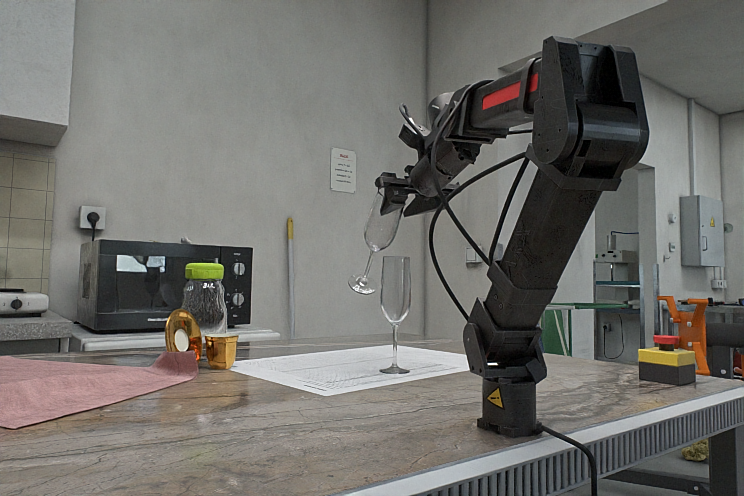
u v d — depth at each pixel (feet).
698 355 6.821
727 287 17.607
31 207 5.744
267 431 1.904
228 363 3.170
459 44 8.938
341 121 8.367
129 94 6.443
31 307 4.559
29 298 4.554
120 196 6.326
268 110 7.588
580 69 1.529
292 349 4.141
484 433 1.925
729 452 2.975
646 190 15.116
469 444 1.791
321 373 3.096
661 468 9.451
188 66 6.905
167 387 2.636
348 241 8.342
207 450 1.684
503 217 1.839
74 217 6.018
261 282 7.396
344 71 8.449
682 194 16.005
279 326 7.535
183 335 3.159
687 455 9.946
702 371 6.629
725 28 12.001
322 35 8.222
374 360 3.635
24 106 4.881
